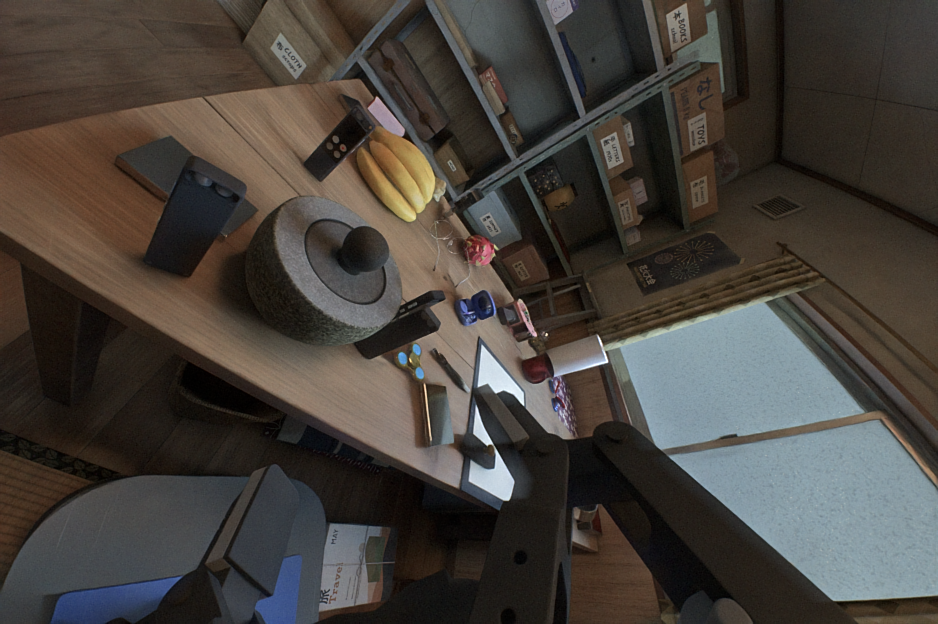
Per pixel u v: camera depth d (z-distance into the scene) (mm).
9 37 536
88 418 530
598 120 1270
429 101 1368
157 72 851
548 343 1757
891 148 919
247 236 280
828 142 1190
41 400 479
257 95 345
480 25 1322
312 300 214
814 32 1001
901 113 829
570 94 1389
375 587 804
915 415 678
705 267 1426
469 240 748
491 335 757
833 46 955
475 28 1333
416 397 422
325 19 1216
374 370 370
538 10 1160
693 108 1207
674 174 1485
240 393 803
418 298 329
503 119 1491
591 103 1515
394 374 399
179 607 54
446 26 1082
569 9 1120
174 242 186
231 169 285
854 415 807
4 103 517
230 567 66
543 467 67
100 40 718
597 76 1419
